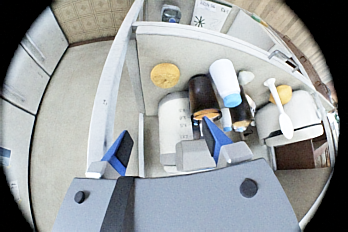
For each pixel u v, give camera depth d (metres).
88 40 0.727
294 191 0.217
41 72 0.446
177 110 0.317
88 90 0.590
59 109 0.526
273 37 0.366
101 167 0.059
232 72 0.206
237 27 0.543
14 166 0.256
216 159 0.069
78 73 0.617
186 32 0.170
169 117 0.323
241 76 0.241
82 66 0.639
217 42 0.176
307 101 0.242
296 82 0.252
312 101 0.242
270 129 0.397
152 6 0.491
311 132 0.221
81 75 0.615
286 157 0.537
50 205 0.352
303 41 0.549
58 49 0.549
